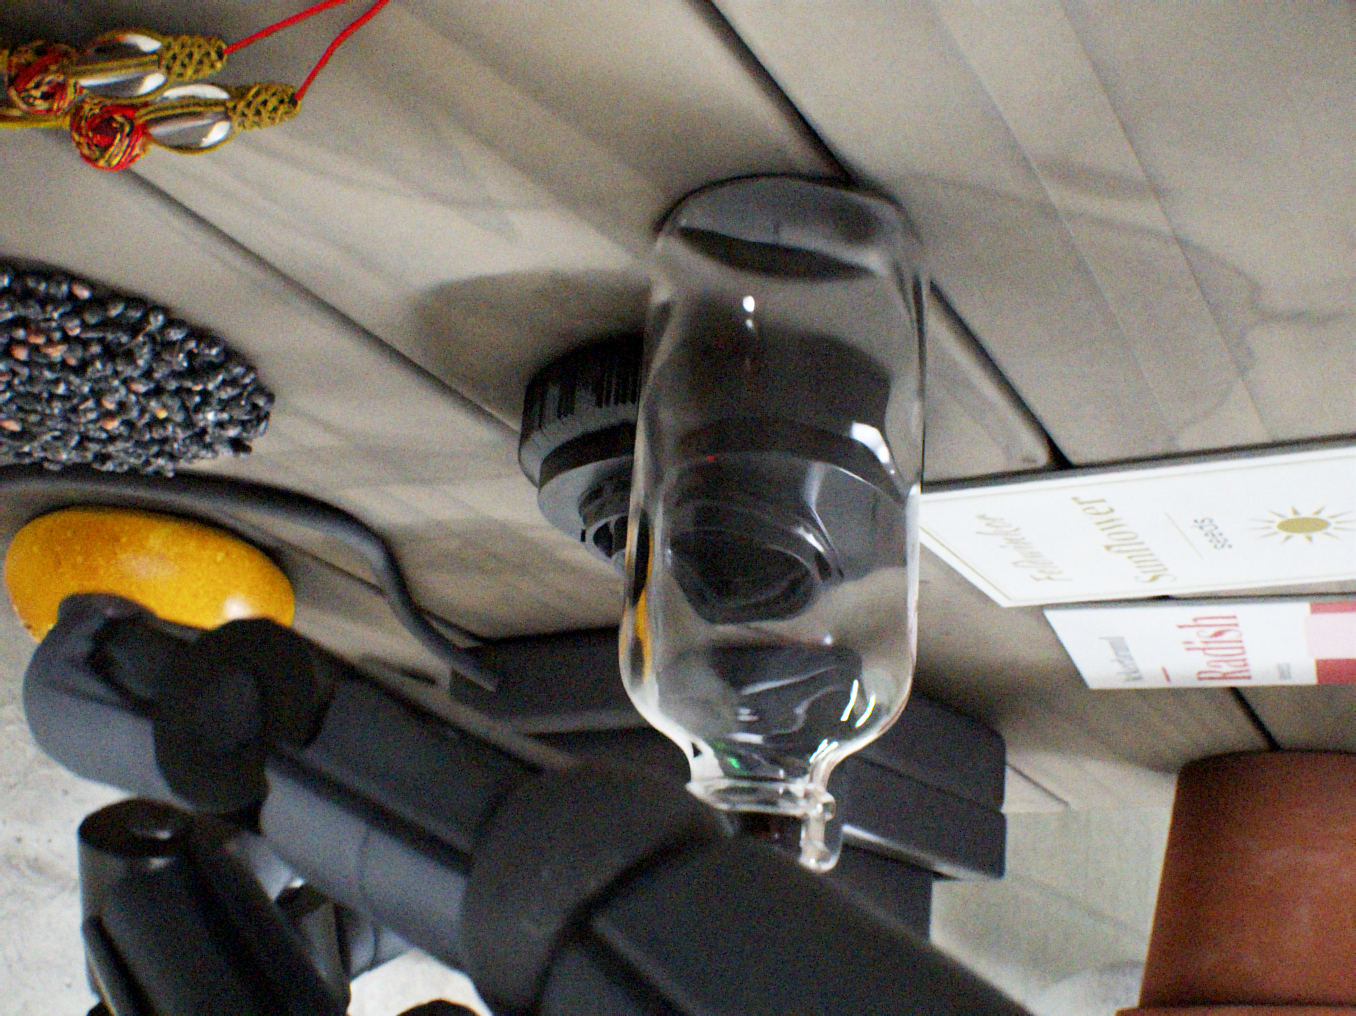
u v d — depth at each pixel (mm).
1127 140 219
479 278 275
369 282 279
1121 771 611
